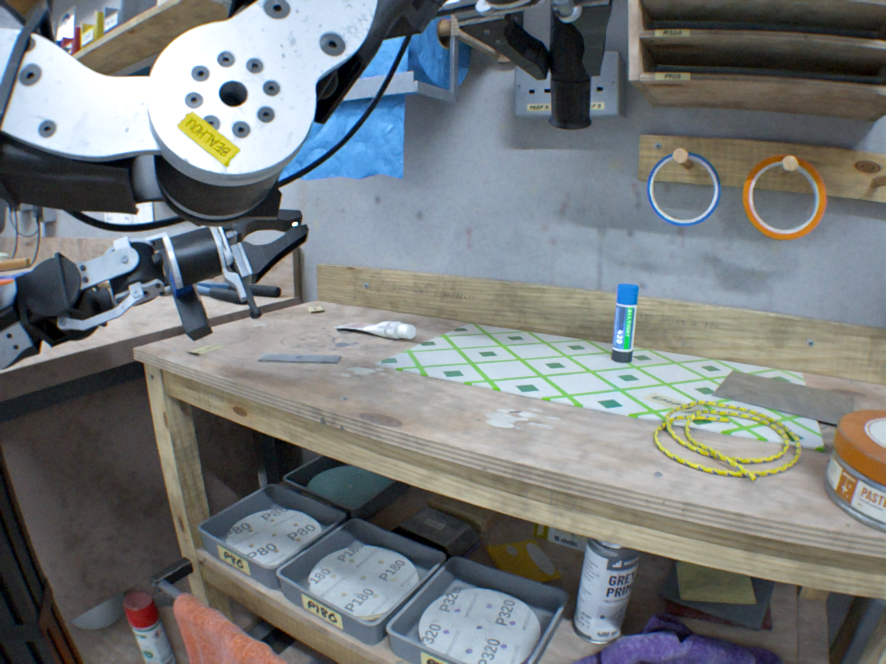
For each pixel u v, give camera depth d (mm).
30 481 660
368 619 622
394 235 901
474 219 820
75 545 729
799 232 530
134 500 830
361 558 736
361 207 923
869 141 516
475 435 451
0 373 560
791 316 600
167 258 548
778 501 331
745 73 450
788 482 355
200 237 526
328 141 670
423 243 875
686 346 678
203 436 954
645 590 682
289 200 1008
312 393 539
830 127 538
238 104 177
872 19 397
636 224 697
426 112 819
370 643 589
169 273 569
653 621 551
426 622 619
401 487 930
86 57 1074
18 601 305
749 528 322
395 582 688
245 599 712
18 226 1881
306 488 871
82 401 733
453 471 459
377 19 194
